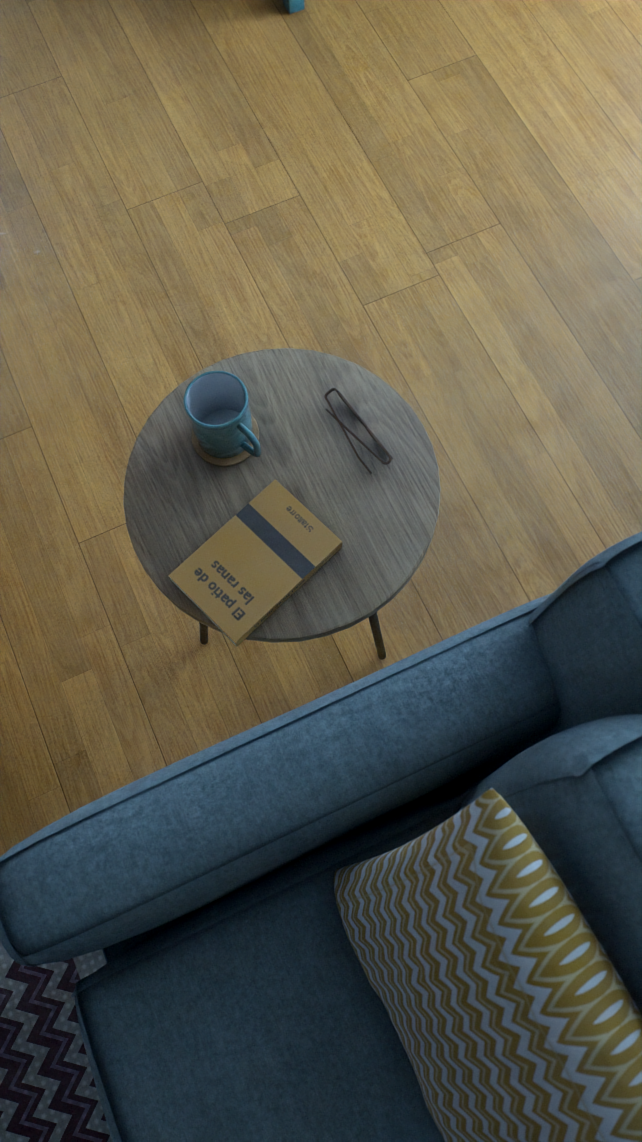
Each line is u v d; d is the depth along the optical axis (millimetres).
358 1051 1013
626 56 2078
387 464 1106
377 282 1882
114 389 1806
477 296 1867
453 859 752
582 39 2097
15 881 941
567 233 1916
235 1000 1028
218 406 1145
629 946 724
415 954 819
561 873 785
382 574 1088
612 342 1826
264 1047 1011
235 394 1108
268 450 1145
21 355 1836
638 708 823
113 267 1904
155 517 1117
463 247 1908
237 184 1972
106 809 967
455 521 1701
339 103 2044
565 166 1975
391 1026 1022
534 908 705
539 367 1809
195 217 1944
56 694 1602
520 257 1898
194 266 1902
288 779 957
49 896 929
